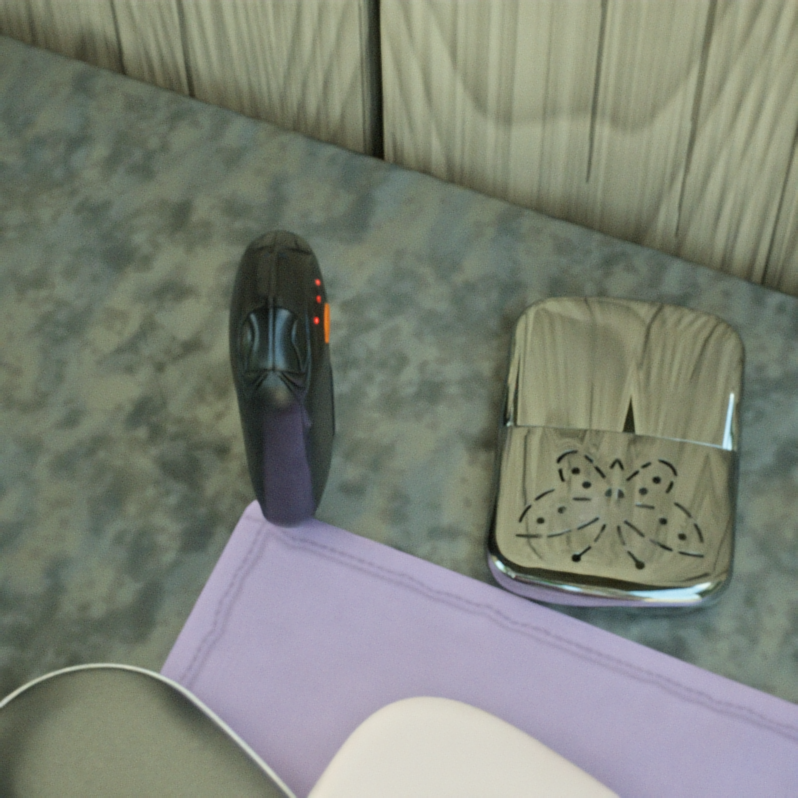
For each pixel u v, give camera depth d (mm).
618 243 638
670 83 593
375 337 621
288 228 643
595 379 595
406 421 606
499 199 649
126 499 593
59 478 597
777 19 557
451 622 571
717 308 626
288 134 662
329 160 656
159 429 605
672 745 552
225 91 686
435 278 632
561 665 564
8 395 612
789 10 552
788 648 567
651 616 573
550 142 635
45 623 573
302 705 559
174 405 610
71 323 625
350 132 676
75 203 648
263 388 513
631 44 587
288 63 661
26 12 695
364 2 623
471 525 588
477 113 638
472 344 620
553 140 634
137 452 601
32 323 625
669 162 621
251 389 515
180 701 534
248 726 556
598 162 634
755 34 564
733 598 575
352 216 645
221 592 577
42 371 616
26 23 700
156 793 517
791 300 627
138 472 598
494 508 577
